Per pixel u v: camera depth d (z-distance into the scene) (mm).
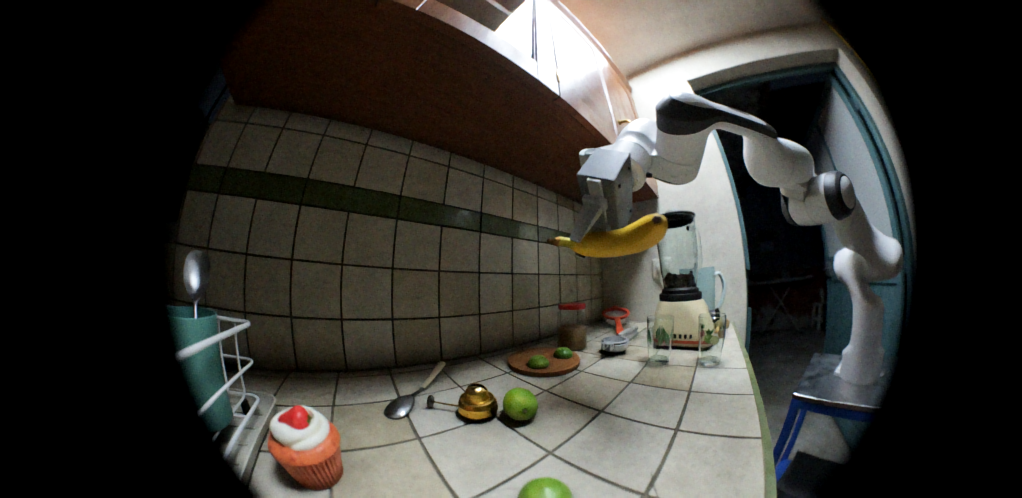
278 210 211
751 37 380
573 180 705
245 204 151
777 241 2125
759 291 2300
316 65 147
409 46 194
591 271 932
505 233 615
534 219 710
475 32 205
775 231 2156
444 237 481
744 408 149
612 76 728
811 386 191
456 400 269
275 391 118
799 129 1647
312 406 140
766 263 2255
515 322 600
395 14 133
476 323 512
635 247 239
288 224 228
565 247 814
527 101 354
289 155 219
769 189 2220
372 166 363
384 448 129
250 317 146
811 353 938
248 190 154
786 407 584
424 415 213
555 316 727
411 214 426
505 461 149
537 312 668
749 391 178
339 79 199
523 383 347
